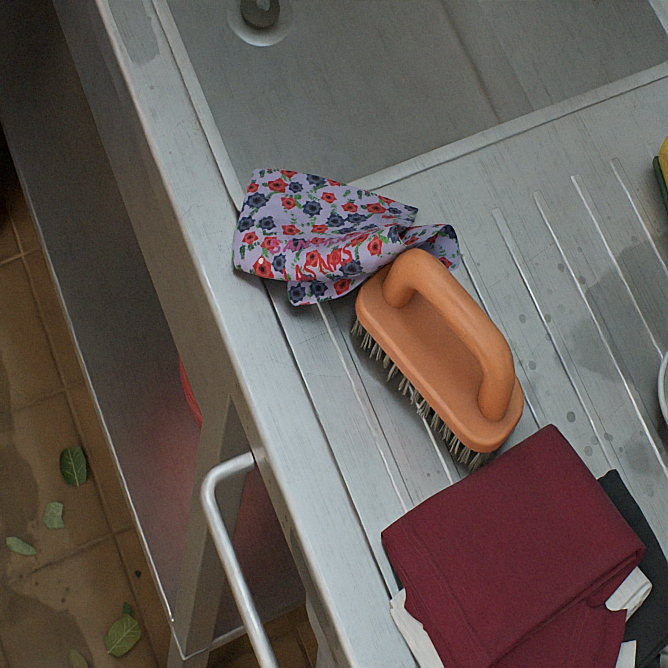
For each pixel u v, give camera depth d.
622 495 1.050
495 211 1.158
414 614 0.984
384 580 1.001
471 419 1.021
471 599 0.982
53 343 1.978
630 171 1.211
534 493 1.026
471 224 1.152
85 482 1.899
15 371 1.948
